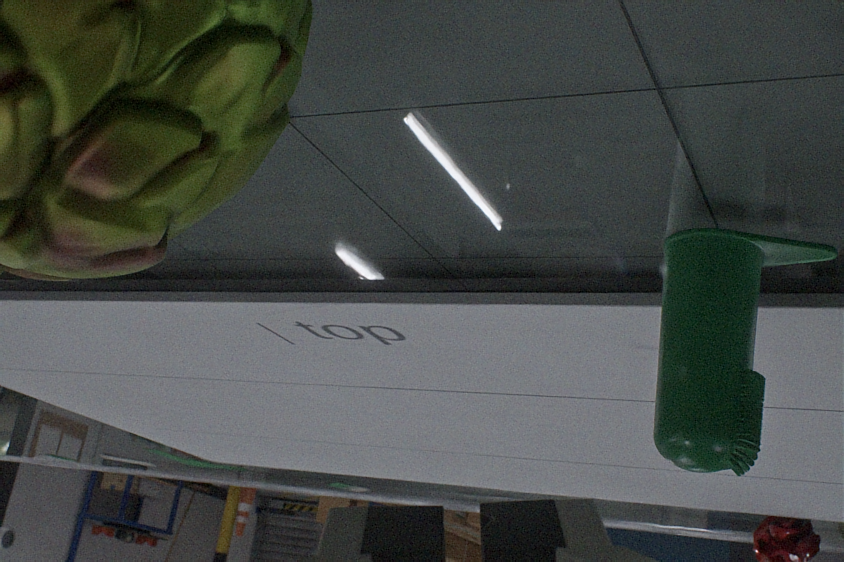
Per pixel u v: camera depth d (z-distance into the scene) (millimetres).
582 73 236
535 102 252
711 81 230
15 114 140
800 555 661
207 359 507
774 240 276
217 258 406
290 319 413
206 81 151
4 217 153
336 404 559
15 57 140
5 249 156
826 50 213
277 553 9621
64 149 149
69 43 140
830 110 234
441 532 123
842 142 246
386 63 246
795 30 208
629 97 242
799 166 260
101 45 141
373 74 252
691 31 214
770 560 670
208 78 151
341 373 488
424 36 232
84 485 8309
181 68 150
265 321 422
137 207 157
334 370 485
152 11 143
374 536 122
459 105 259
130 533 8431
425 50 237
